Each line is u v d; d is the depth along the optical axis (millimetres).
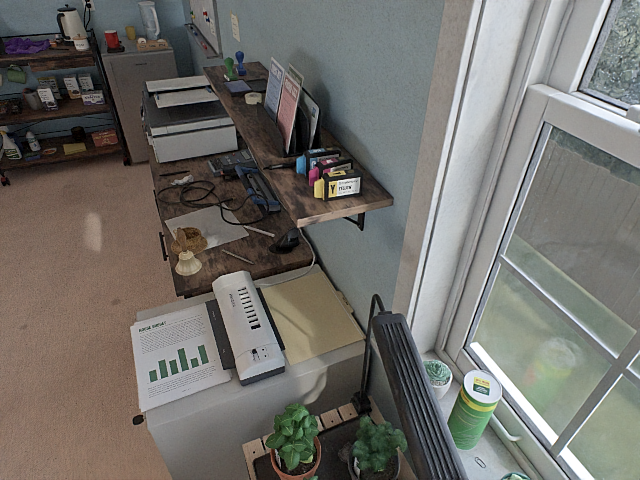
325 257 1403
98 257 2519
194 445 1095
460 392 782
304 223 821
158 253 2553
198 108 1923
